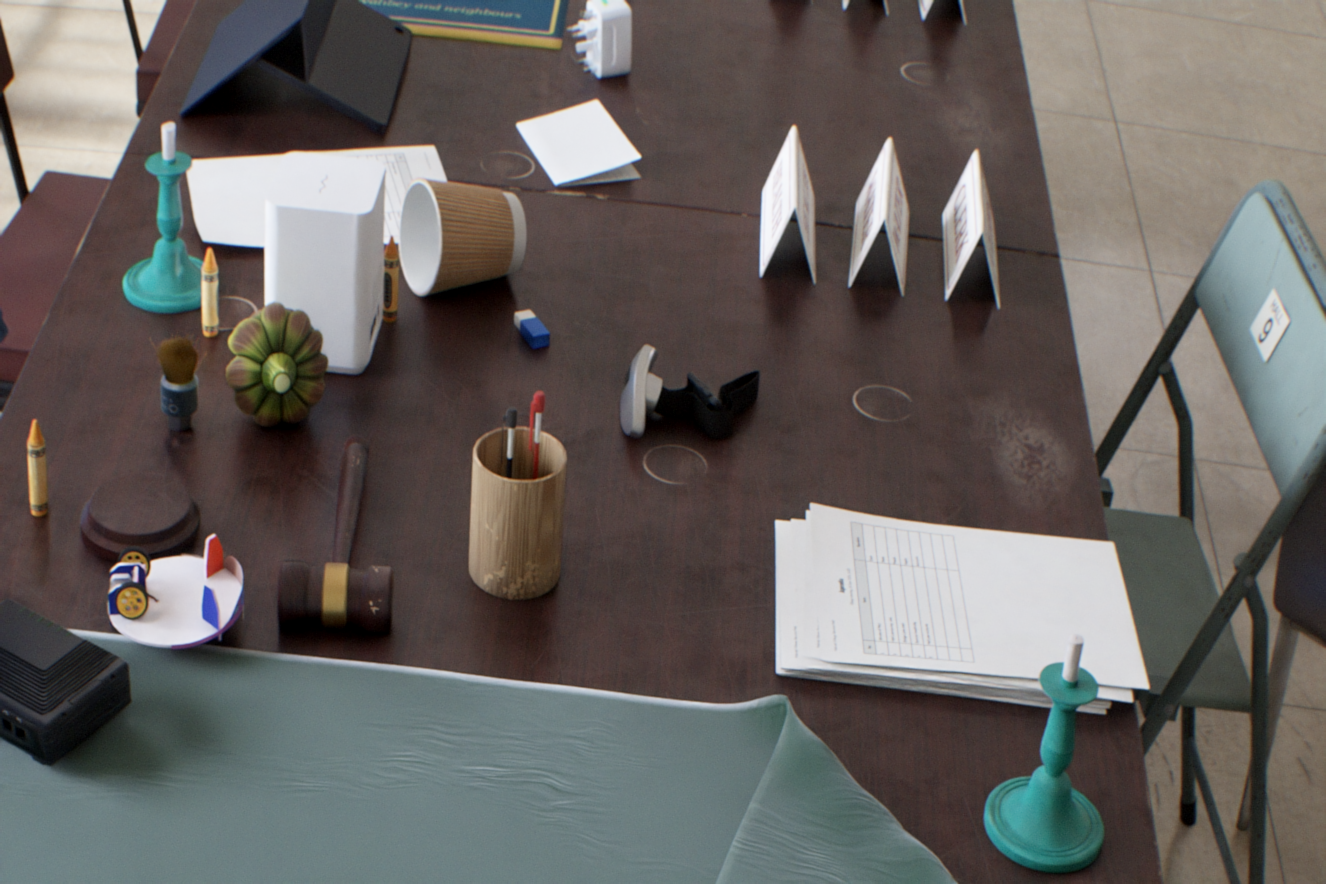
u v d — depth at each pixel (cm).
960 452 248.6
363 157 286.9
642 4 325.7
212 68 297.3
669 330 262.2
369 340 250.3
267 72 303.3
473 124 295.5
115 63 493.5
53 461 237.2
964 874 201.7
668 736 212.1
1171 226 471.5
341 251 244.2
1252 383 281.5
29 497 232.5
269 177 282.2
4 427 241.2
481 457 224.6
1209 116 511.7
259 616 221.0
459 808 203.5
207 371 250.6
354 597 217.6
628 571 229.5
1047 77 518.4
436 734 210.3
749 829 203.7
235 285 263.8
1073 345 266.5
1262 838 293.0
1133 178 485.7
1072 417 255.4
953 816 207.0
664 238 277.3
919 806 207.6
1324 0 569.1
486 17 319.0
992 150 300.8
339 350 249.6
